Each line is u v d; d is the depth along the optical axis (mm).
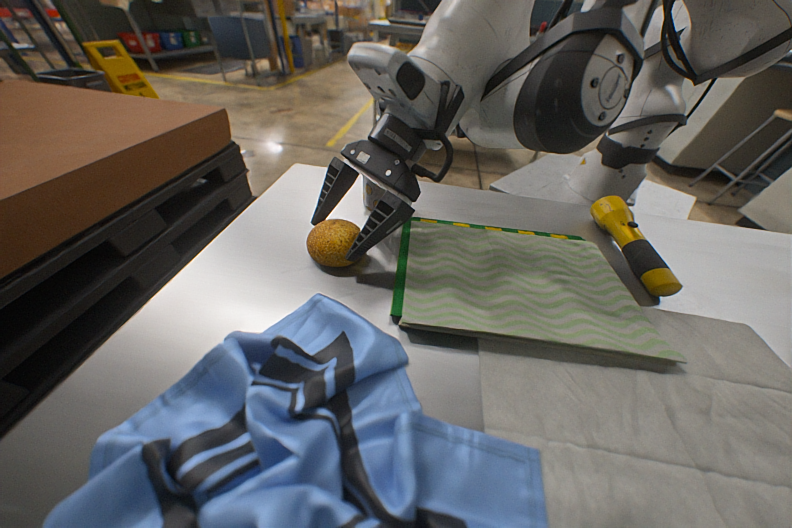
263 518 120
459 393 216
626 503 173
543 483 177
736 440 205
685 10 474
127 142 819
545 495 172
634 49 209
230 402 193
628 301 293
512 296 286
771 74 1905
